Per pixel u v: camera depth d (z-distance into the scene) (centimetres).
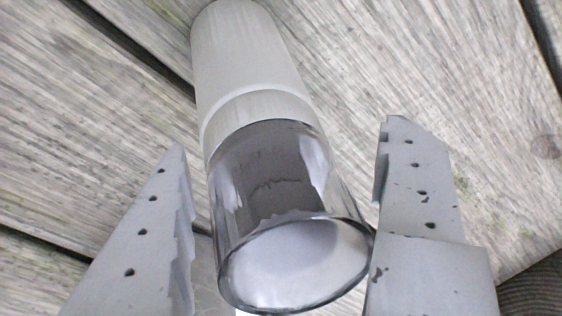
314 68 21.5
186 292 8.7
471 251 6.6
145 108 20.8
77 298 7.3
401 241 6.8
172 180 9.9
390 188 9.2
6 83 18.6
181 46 19.2
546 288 38.3
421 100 24.4
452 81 24.0
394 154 10.3
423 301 6.0
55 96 19.5
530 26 23.1
